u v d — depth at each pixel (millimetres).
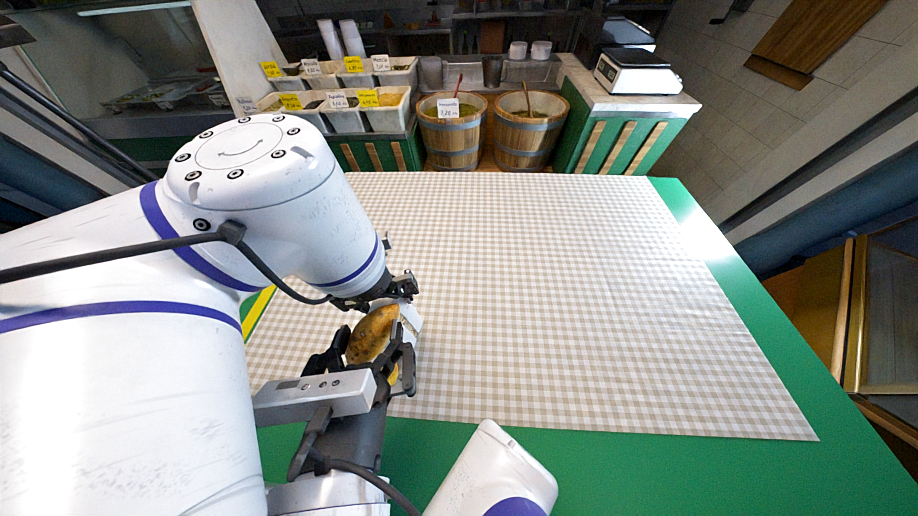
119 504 64
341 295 249
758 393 465
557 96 1157
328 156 151
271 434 453
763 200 1226
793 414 441
